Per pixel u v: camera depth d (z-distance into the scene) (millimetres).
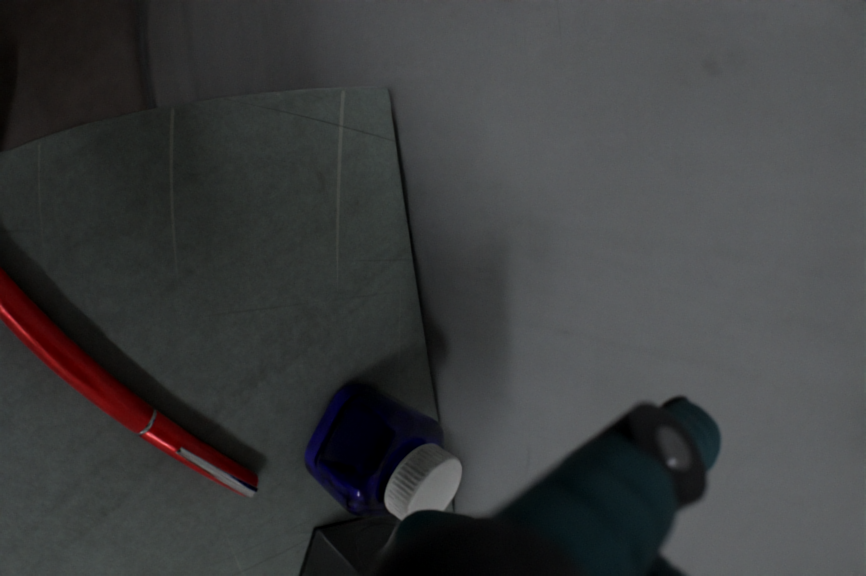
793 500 105
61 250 71
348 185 146
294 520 154
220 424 119
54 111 468
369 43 172
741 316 107
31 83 404
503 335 193
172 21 384
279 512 146
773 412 106
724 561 139
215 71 323
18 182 57
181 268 101
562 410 185
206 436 115
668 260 120
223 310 115
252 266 121
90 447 81
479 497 289
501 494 263
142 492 95
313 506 162
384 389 188
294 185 127
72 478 75
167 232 95
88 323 80
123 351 89
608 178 124
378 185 158
